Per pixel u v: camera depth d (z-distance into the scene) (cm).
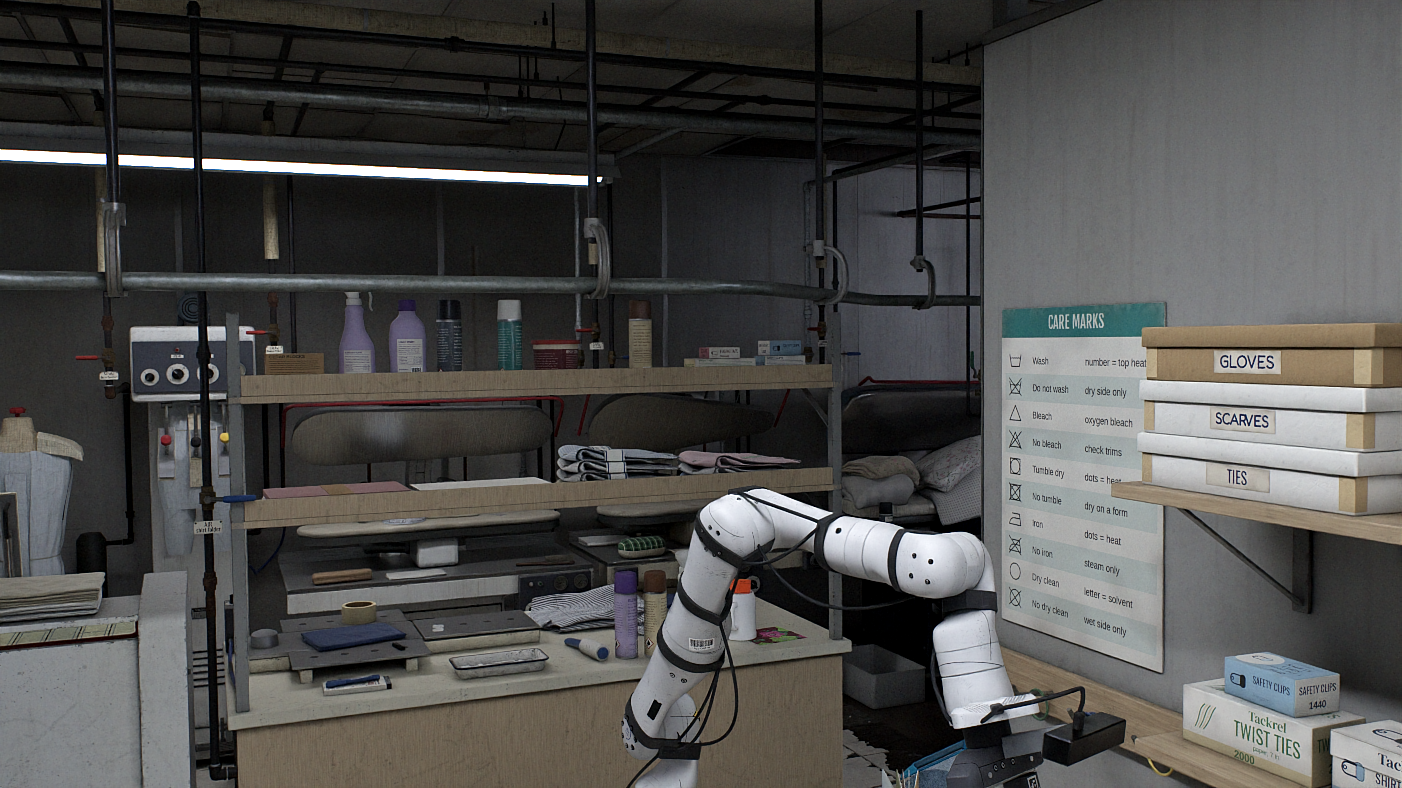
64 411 540.6
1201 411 137.0
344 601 483.0
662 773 178.9
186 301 498.2
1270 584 155.9
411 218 597.3
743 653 334.0
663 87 470.5
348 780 295.2
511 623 351.0
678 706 176.9
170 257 555.2
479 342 612.9
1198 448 137.1
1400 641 139.0
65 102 491.0
